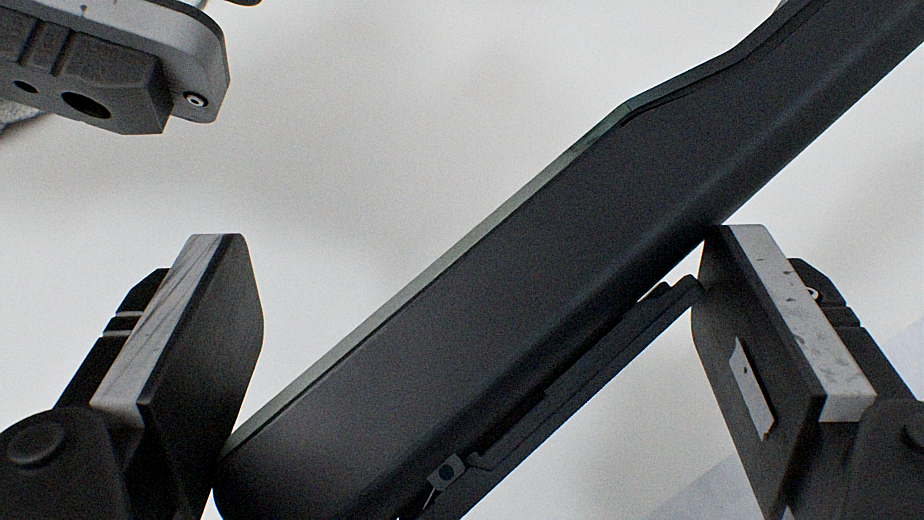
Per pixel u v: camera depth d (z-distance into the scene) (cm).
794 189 30.9
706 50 34.0
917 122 31.6
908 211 30.1
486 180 32.3
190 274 9.6
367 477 9.4
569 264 10.0
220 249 10.1
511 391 9.8
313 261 31.5
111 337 9.1
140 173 34.0
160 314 8.9
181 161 34.1
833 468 7.3
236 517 9.2
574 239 10.1
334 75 35.3
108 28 9.1
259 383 29.6
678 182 10.3
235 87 35.5
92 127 35.3
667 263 10.4
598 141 10.4
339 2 37.0
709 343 10.6
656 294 11.8
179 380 8.4
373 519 9.5
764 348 8.6
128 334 9.2
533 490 27.1
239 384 10.5
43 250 32.9
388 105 34.3
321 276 31.2
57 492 6.5
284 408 9.5
